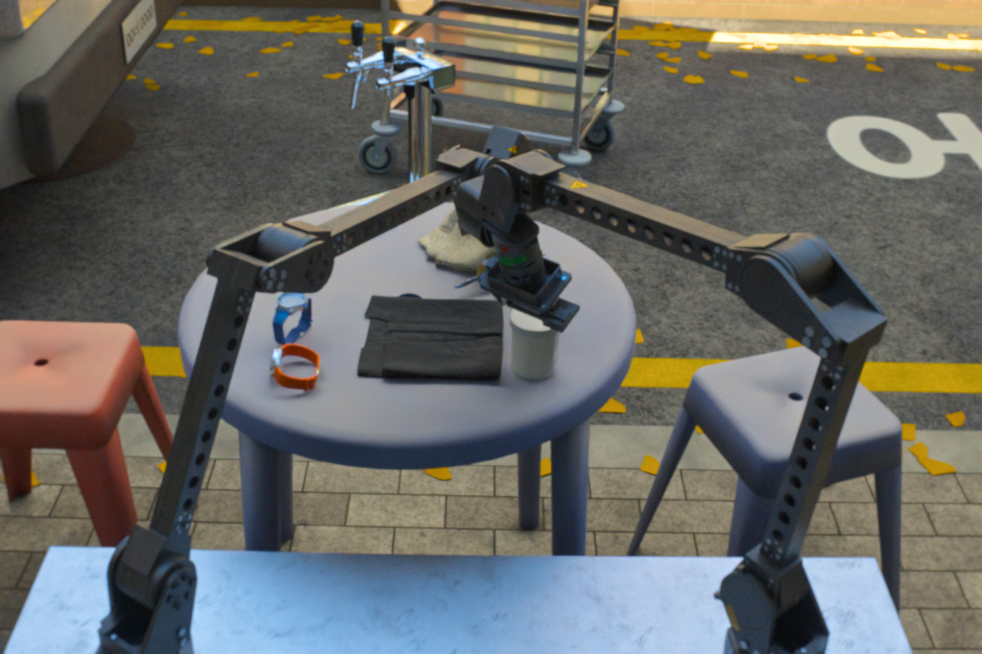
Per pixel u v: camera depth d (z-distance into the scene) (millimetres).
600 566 1607
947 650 2137
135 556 1341
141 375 2182
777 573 1317
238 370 1677
